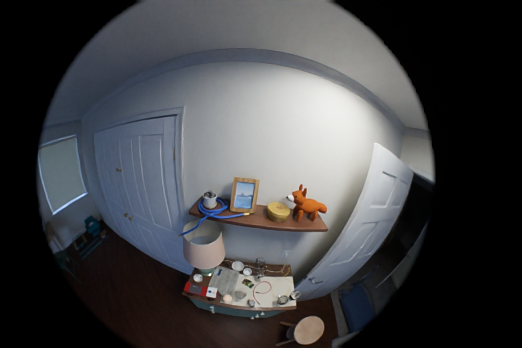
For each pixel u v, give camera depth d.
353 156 0.533
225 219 0.574
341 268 0.582
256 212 0.653
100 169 1.001
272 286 0.684
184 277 1.263
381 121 0.376
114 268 0.860
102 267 0.716
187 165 0.732
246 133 0.618
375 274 0.657
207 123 0.631
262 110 0.565
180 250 1.100
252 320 0.735
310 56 0.333
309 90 0.476
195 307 0.850
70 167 0.767
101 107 0.691
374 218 0.399
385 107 0.292
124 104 0.651
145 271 1.121
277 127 0.582
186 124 0.648
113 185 1.006
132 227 1.194
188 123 0.645
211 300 0.536
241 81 0.526
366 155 0.502
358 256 0.519
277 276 0.777
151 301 0.712
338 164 0.574
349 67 0.250
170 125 0.666
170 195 0.839
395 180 0.296
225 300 0.513
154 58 0.391
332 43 0.169
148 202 0.937
